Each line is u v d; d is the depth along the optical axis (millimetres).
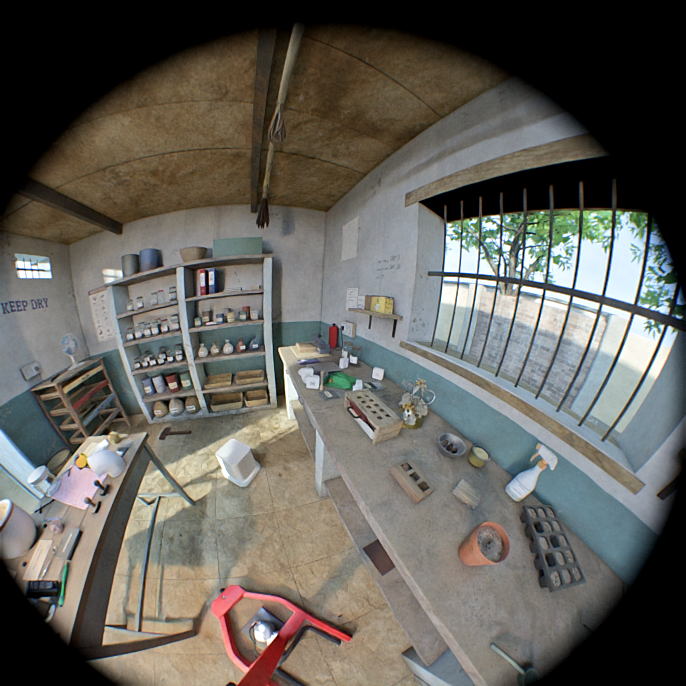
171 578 414
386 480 494
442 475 486
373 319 1248
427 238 700
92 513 195
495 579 144
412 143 357
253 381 1989
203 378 1878
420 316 939
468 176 276
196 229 1138
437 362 791
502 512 299
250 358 2137
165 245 1066
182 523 774
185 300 1265
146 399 1459
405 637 270
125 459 454
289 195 1141
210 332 1786
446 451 548
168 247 1096
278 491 1216
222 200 1017
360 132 366
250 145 428
